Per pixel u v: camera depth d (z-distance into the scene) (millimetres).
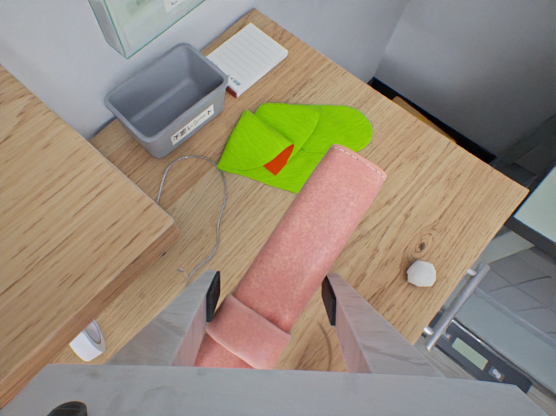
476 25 1212
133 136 525
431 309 462
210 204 508
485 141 1472
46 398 73
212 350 171
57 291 138
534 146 1267
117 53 495
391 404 71
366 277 475
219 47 591
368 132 548
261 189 517
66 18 415
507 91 1287
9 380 130
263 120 548
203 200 510
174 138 508
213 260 481
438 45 1331
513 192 519
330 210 179
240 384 76
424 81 1466
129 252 144
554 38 1126
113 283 142
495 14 1164
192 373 80
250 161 525
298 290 174
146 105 552
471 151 1537
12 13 376
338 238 178
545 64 1175
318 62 595
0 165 156
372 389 75
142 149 537
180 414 68
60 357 439
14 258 142
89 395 74
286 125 538
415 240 493
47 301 137
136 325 452
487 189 520
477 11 1186
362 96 573
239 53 587
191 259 481
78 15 423
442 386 77
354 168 181
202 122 535
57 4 399
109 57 490
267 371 81
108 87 521
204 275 192
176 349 119
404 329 454
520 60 1203
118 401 72
